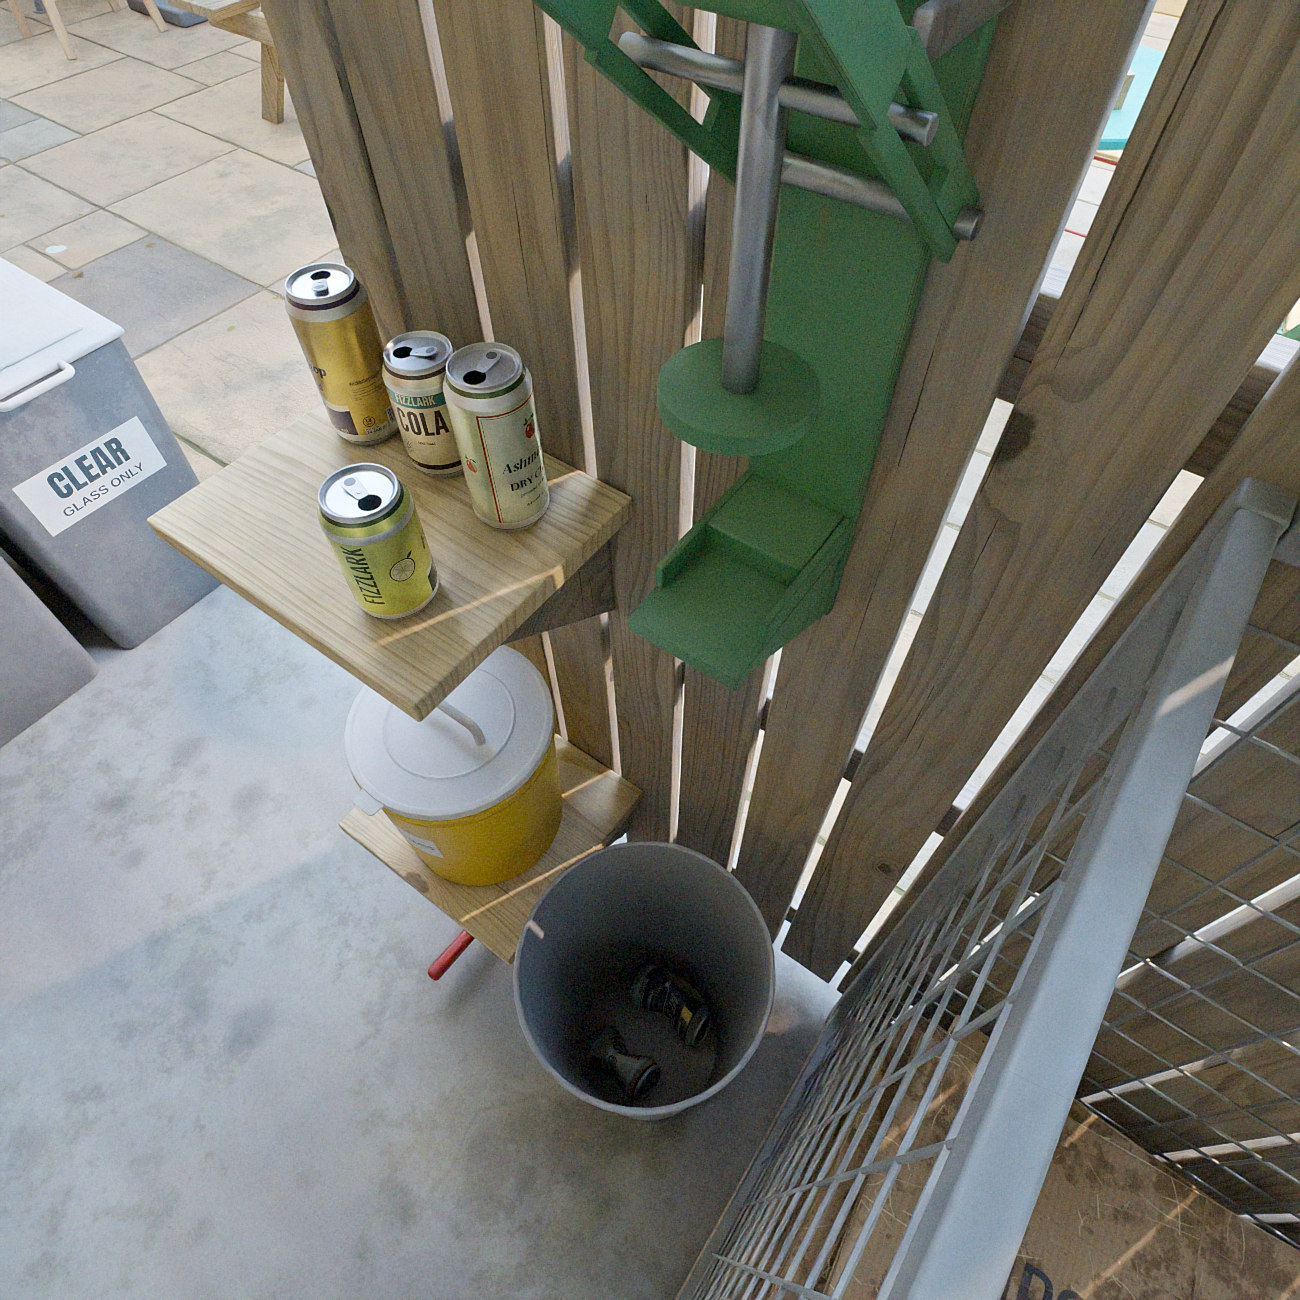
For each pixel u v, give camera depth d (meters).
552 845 1.153
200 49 3.791
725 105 0.374
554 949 1.070
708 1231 1.155
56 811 1.535
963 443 0.489
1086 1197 0.810
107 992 1.345
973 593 0.565
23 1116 1.240
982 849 0.669
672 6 0.418
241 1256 1.139
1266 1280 0.772
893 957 0.907
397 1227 1.158
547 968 1.059
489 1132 1.227
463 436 0.611
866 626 0.656
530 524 0.687
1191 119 0.327
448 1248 1.144
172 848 1.492
